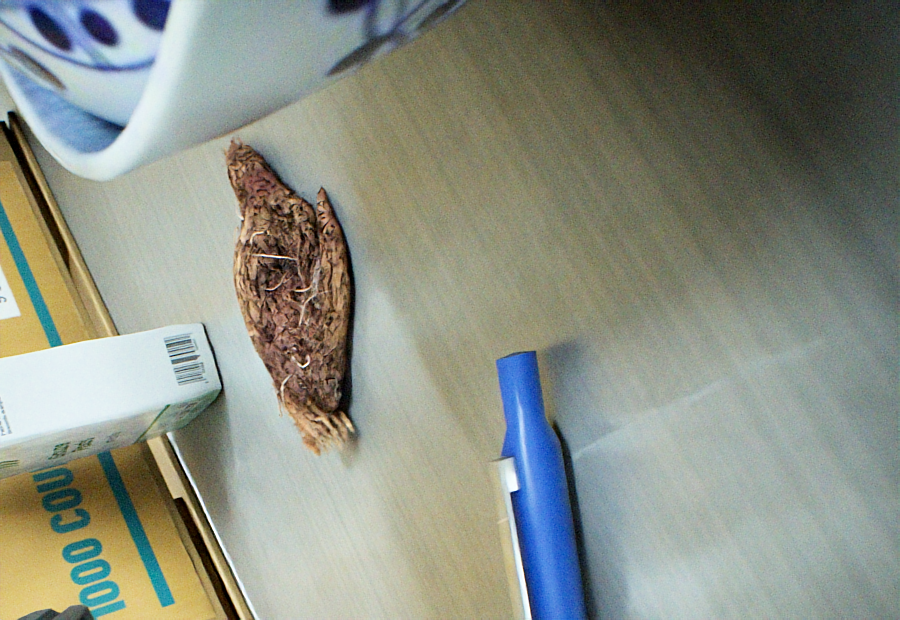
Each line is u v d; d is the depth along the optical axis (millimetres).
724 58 77
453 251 123
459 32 107
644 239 91
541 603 116
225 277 212
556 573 113
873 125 67
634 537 107
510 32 99
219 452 266
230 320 218
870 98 67
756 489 88
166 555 295
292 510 221
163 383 232
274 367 170
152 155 60
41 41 59
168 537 299
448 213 121
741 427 87
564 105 95
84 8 52
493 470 111
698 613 101
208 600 290
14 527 288
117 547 293
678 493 98
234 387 233
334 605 215
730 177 80
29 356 217
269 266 162
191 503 310
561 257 103
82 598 280
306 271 159
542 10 94
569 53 92
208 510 303
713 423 90
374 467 169
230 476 264
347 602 206
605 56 88
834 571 83
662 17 81
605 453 107
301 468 206
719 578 96
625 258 94
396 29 59
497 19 100
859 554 80
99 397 224
